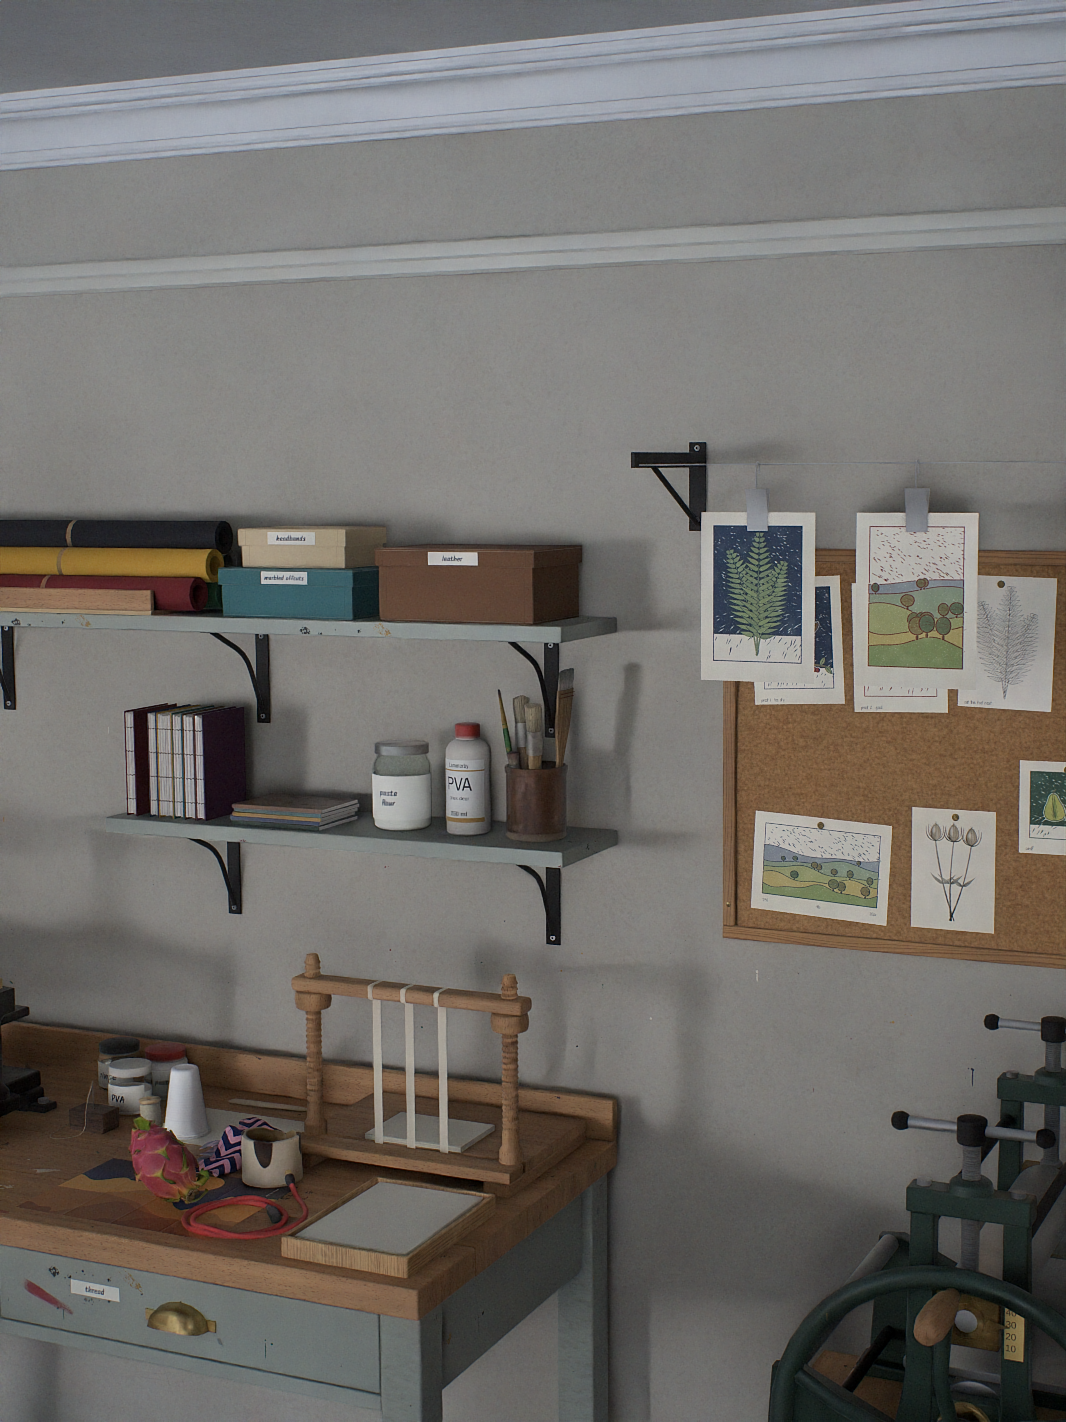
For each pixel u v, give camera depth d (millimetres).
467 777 2904
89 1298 2681
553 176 2893
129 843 3316
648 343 2861
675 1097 2965
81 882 3365
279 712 3173
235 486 3163
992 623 2691
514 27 2699
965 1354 2298
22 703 3376
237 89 2991
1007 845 2715
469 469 2995
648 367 2864
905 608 2525
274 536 2951
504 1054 2761
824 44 2649
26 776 3388
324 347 3073
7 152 3230
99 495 3269
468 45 2813
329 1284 2487
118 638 3283
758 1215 2931
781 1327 2934
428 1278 2473
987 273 2659
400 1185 2724
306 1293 2503
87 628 3074
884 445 2738
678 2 2561
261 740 3192
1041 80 2594
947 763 2736
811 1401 2290
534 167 2903
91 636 3304
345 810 3023
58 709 3347
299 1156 2807
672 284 2837
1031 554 2656
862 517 2536
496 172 2928
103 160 3185
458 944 3086
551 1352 3094
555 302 2912
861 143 2709
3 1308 2743
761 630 2605
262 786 3200
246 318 3123
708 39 2687
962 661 2503
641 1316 3025
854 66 2665
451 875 3078
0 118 3180
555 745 2858
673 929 2938
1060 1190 2344
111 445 3250
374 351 3039
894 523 2520
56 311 3266
